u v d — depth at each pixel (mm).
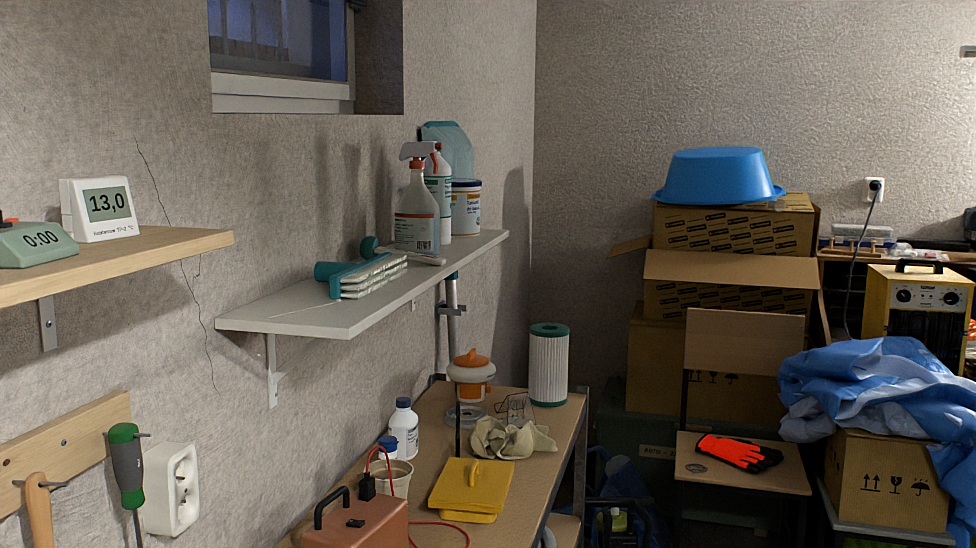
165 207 1069
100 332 964
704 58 3285
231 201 1221
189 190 1118
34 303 865
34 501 815
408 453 1726
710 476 2578
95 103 934
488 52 2670
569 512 3105
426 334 2197
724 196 2939
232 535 1282
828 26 3154
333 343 1610
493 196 2858
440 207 1839
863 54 3142
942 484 2185
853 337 3166
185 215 1112
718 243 3028
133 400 1030
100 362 967
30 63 841
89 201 813
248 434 1311
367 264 1419
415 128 2011
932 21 3066
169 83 1062
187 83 1100
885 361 2413
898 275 2618
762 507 3084
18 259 673
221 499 1245
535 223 3585
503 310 3129
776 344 2802
